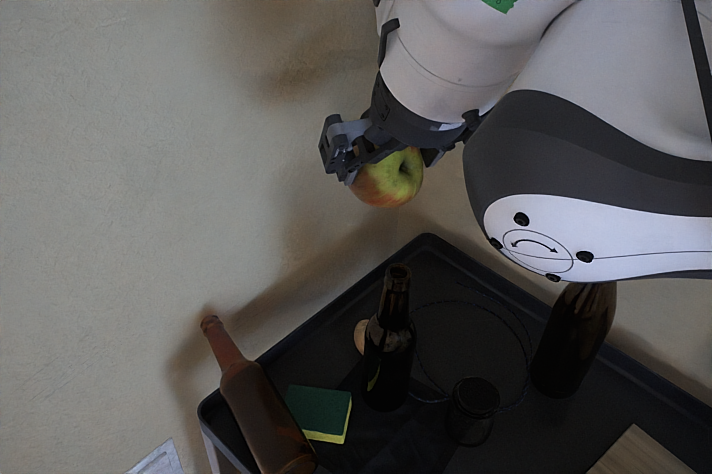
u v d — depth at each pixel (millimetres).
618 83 248
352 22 738
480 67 338
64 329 645
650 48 254
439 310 893
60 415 705
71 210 578
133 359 751
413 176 562
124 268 665
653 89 246
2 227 535
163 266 708
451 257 961
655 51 254
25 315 599
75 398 710
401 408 774
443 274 946
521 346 850
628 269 257
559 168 239
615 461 721
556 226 250
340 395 753
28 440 688
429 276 941
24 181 528
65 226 582
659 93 246
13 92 484
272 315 938
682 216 224
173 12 553
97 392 732
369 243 1055
